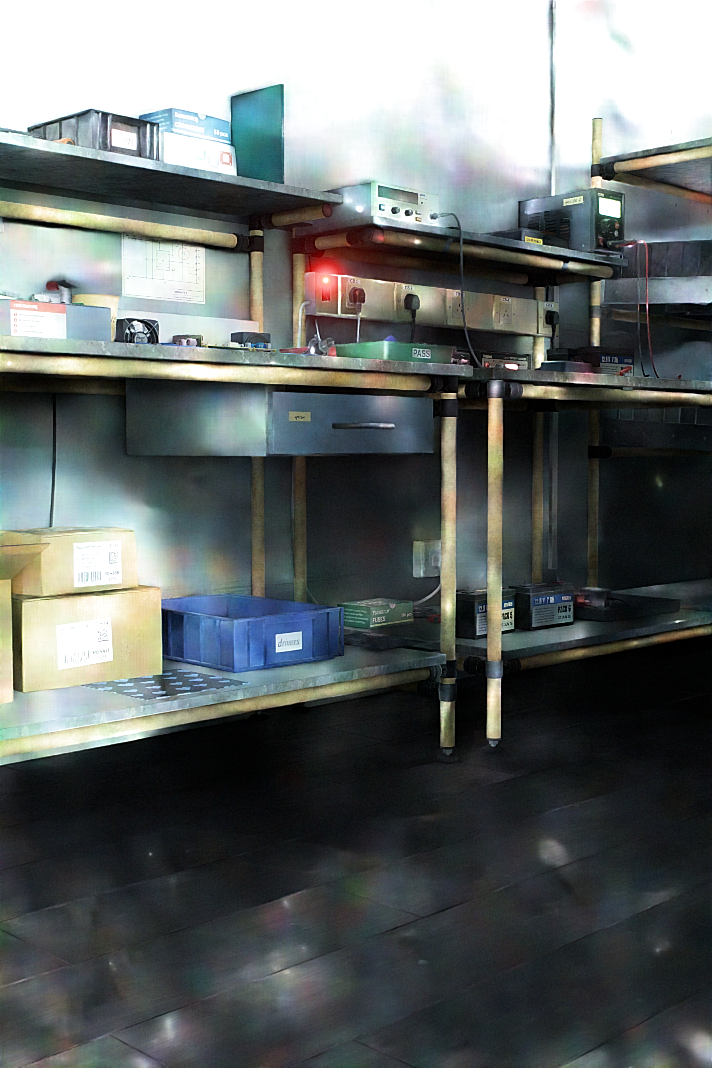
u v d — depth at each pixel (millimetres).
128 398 2487
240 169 2734
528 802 2242
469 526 3459
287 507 3008
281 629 2346
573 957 1560
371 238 2762
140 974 1511
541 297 3545
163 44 2711
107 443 2659
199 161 2534
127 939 1619
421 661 2445
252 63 2878
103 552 2214
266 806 2219
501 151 3482
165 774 2437
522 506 3612
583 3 3704
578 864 1909
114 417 2668
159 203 2722
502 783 2369
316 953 1574
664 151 3509
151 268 2713
